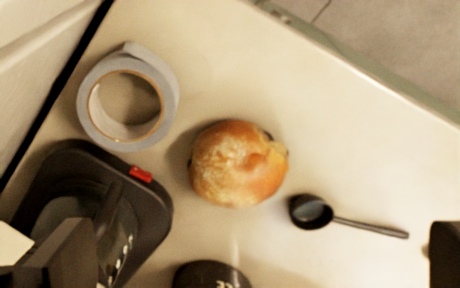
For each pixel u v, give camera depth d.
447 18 1.064
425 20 1.082
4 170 0.669
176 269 0.606
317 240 0.513
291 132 0.475
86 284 0.123
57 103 0.572
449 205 0.445
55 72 0.528
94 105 0.529
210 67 0.480
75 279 0.115
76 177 0.561
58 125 0.585
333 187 0.482
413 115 0.426
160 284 0.627
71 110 0.568
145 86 0.517
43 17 0.303
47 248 0.110
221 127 0.477
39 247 0.112
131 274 0.591
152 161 0.553
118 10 0.494
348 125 0.451
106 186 0.546
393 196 0.462
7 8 0.221
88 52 0.528
